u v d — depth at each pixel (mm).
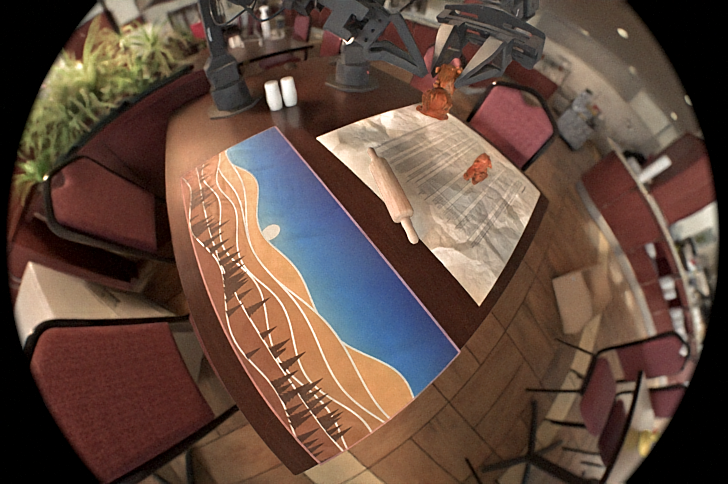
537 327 997
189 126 424
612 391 382
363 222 334
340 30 99
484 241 346
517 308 1047
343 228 324
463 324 277
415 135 460
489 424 723
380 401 220
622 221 1223
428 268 311
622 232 1259
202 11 163
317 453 175
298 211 329
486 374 862
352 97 520
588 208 1683
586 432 572
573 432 603
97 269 497
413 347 256
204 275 262
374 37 121
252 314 251
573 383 800
